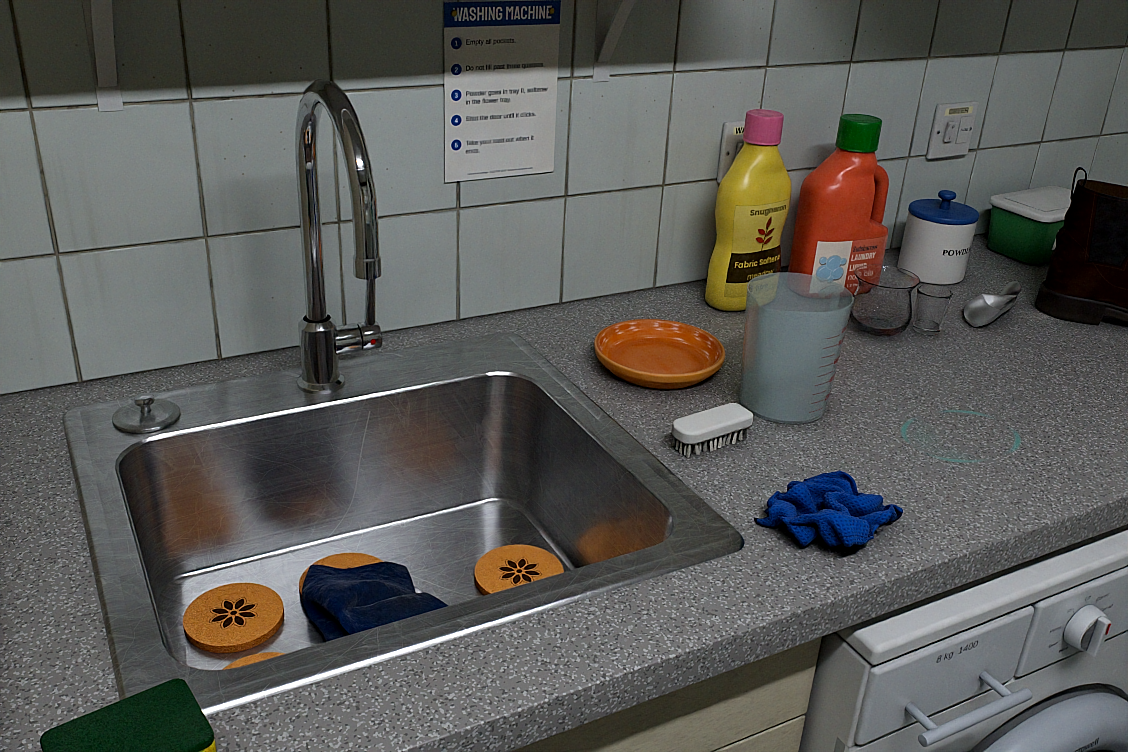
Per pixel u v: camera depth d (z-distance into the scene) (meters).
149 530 1.092
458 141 1.263
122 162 1.095
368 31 1.159
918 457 1.114
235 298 1.216
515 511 1.285
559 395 1.196
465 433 1.253
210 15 1.076
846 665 0.969
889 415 1.195
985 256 1.700
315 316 1.144
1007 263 1.675
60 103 1.044
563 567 1.190
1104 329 1.451
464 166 1.280
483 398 1.247
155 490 1.091
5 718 0.732
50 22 1.011
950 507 1.030
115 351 1.176
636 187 1.419
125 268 1.143
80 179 1.083
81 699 0.751
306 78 1.148
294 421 1.141
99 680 0.768
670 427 1.146
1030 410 1.223
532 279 1.401
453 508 1.282
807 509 0.992
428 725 0.745
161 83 1.081
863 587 0.910
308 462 1.167
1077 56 1.724
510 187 1.326
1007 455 1.127
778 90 1.462
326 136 1.186
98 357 1.170
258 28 1.103
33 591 0.853
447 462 1.256
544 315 1.403
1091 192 1.397
